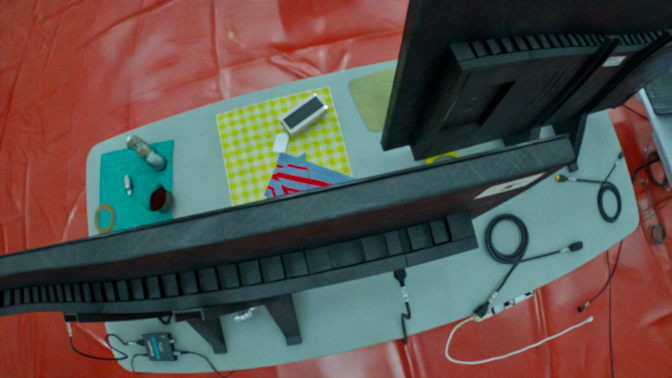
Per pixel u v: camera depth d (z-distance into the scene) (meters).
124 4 2.168
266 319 0.856
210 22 2.020
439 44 0.469
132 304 0.386
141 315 0.495
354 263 0.397
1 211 1.729
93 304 0.385
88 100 1.921
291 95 1.022
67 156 1.815
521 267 0.868
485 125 0.719
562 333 1.448
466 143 0.812
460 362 1.450
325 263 0.398
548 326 1.469
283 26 1.979
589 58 0.492
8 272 0.249
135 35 2.044
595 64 0.513
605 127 0.973
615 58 0.504
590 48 0.476
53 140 1.859
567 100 0.656
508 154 0.268
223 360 0.826
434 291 0.863
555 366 1.395
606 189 0.904
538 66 0.495
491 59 0.465
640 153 1.700
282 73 1.886
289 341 0.825
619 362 1.344
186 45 1.978
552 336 1.451
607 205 0.899
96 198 0.958
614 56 0.495
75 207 1.718
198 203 0.944
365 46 1.919
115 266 0.282
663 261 1.489
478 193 0.297
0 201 1.752
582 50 0.474
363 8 2.000
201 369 0.817
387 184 0.265
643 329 1.385
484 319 1.508
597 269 1.527
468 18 0.419
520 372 1.411
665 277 1.460
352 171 0.955
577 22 0.449
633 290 1.461
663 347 1.346
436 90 0.579
